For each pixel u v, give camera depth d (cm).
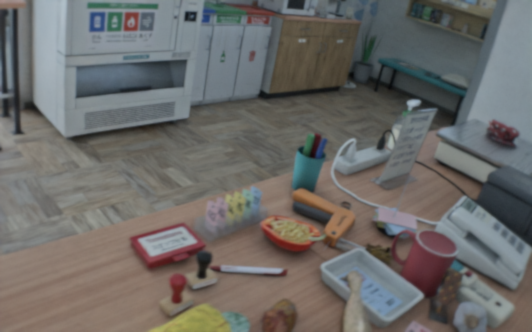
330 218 92.4
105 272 69.4
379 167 125.3
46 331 56.7
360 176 117.8
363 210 102.0
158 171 282.3
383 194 110.9
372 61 597.5
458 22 498.0
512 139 139.0
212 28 369.4
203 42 369.7
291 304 65.9
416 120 109.9
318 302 72.2
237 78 414.5
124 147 303.0
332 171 113.1
